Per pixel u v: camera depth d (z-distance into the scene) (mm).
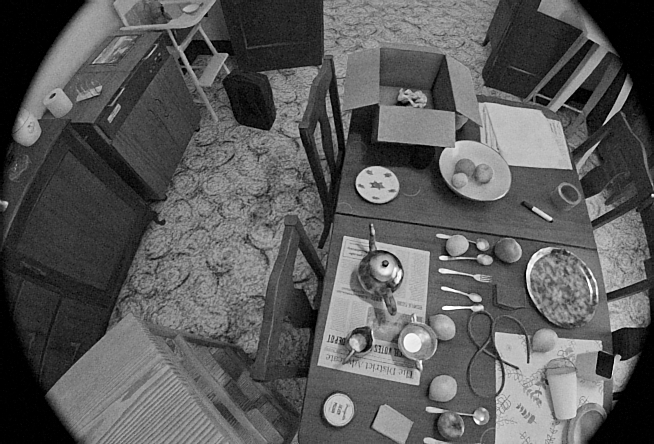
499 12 2365
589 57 1343
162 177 1773
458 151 1091
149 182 1656
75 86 1318
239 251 1772
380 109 992
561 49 1933
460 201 1050
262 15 2088
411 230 998
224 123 2246
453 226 1005
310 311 1002
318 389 782
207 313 1606
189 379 731
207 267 1725
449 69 1088
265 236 1817
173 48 1776
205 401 703
